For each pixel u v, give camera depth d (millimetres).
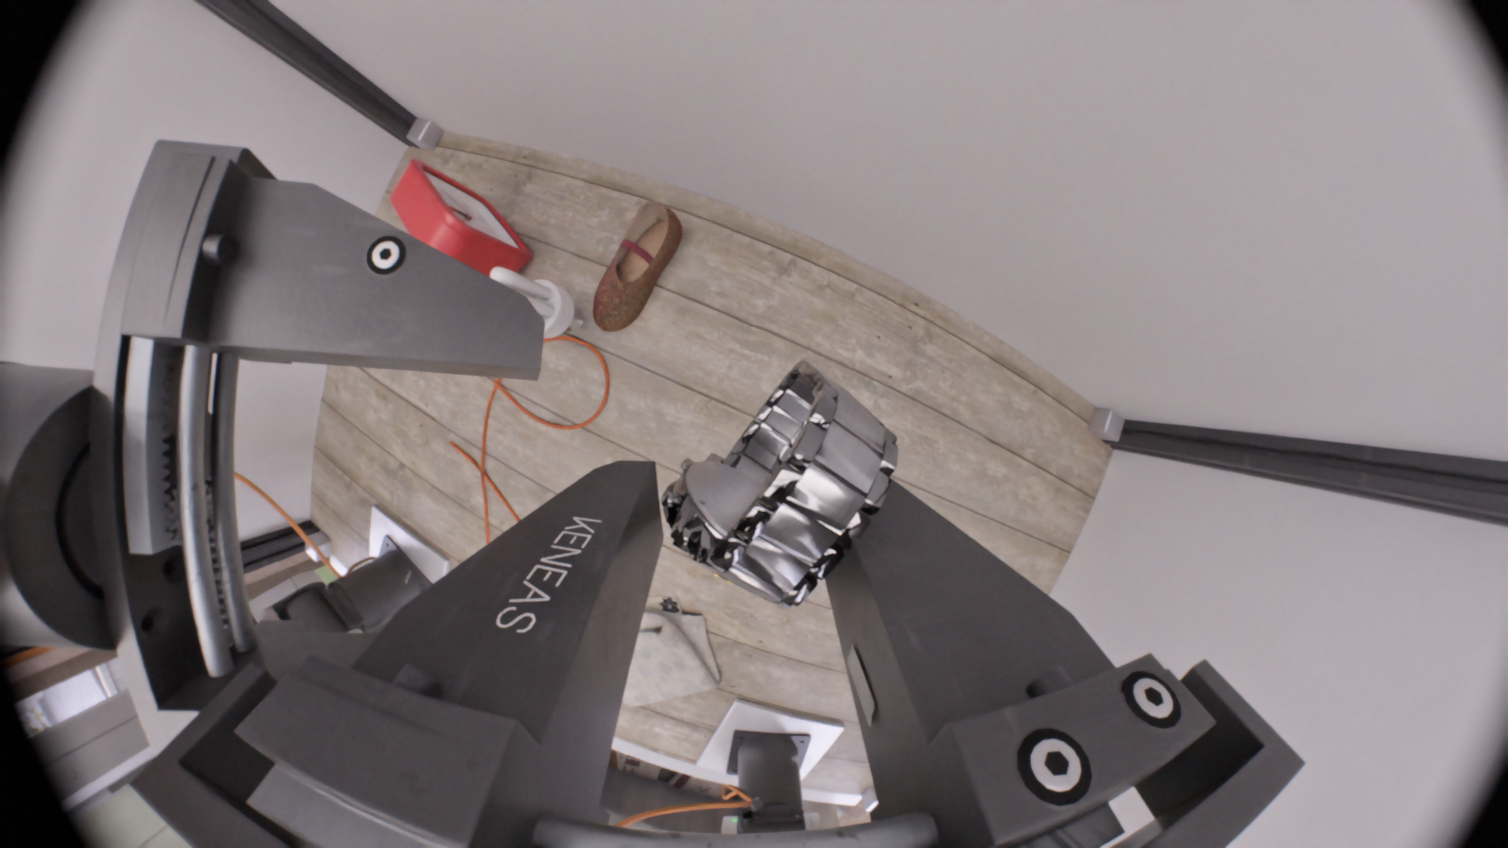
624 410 316
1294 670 94
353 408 298
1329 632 83
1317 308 69
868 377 323
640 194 302
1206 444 214
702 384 318
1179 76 51
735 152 217
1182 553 217
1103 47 59
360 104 184
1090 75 70
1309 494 124
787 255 313
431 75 173
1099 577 297
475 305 59
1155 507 263
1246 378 135
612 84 170
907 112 130
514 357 64
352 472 303
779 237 311
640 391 316
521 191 294
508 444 313
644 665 318
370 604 233
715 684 322
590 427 316
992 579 57
